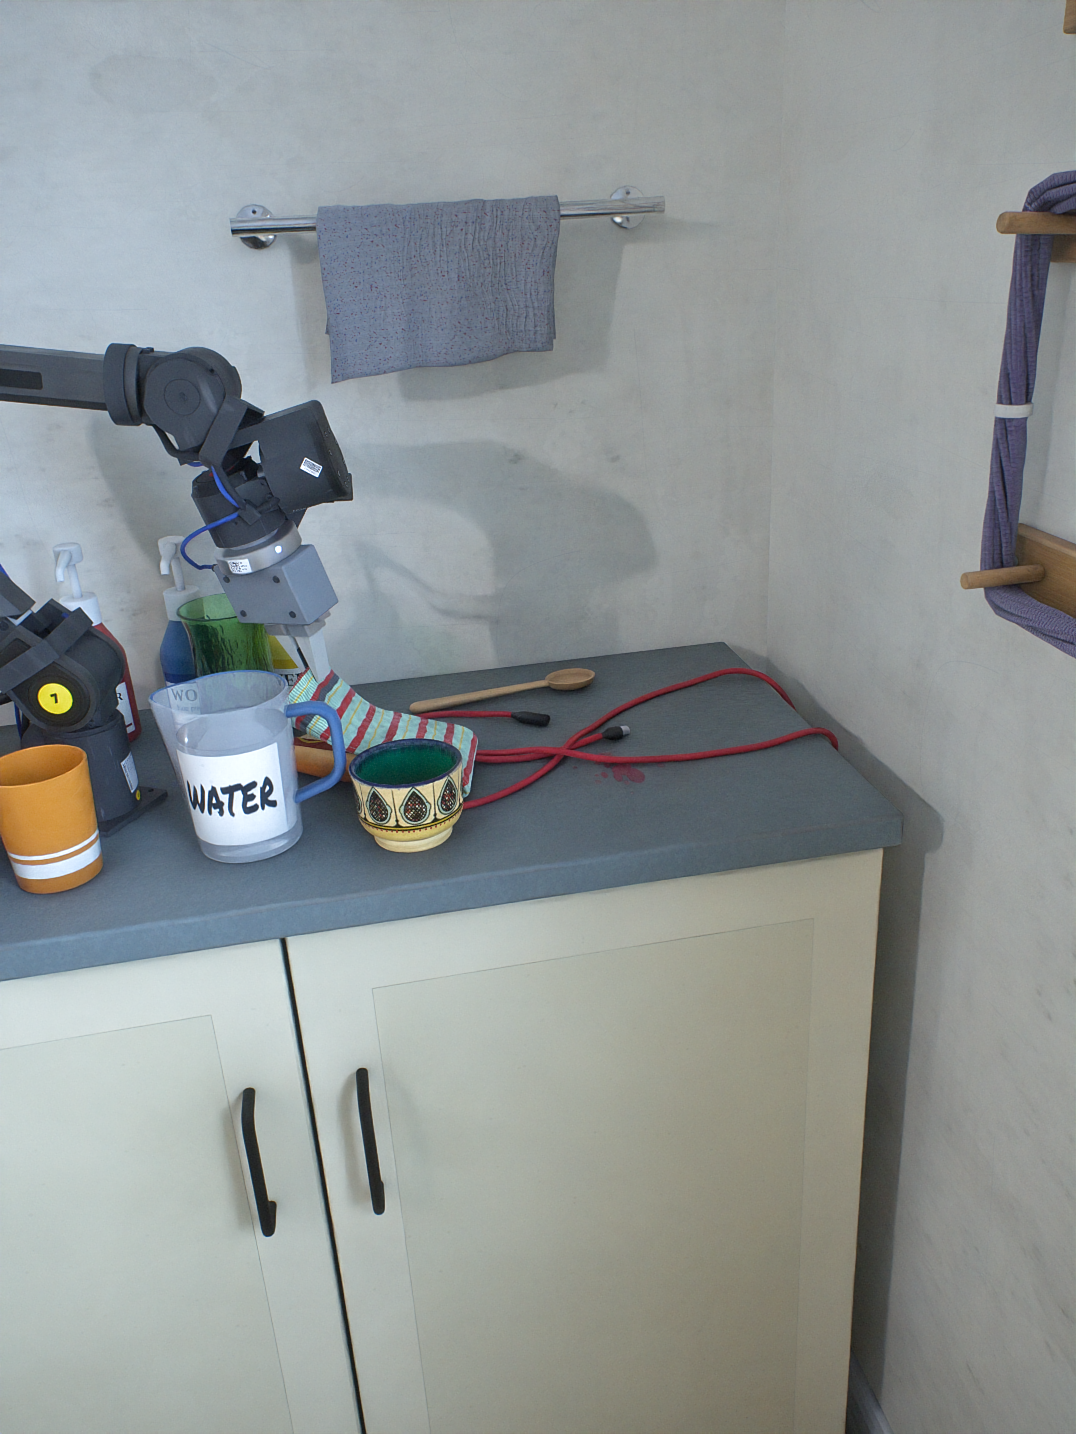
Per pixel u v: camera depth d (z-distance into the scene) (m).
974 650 0.896
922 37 0.869
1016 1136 0.928
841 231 1.034
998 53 0.779
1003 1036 0.927
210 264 1.083
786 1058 1.014
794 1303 1.136
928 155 0.878
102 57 1.006
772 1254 1.104
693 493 1.259
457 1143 0.979
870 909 0.969
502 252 1.061
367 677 1.268
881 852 0.949
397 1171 0.978
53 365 0.827
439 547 1.227
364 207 1.031
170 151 1.042
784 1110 1.037
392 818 0.872
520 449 1.204
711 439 1.240
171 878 0.881
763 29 1.098
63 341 1.084
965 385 0.864
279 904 0.839
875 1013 1.171
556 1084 0.975
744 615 1.328
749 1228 1.085
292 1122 0.938
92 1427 1.019
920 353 0.923
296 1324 1.021
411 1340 1.056
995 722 0.879
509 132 1.089
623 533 1.261
